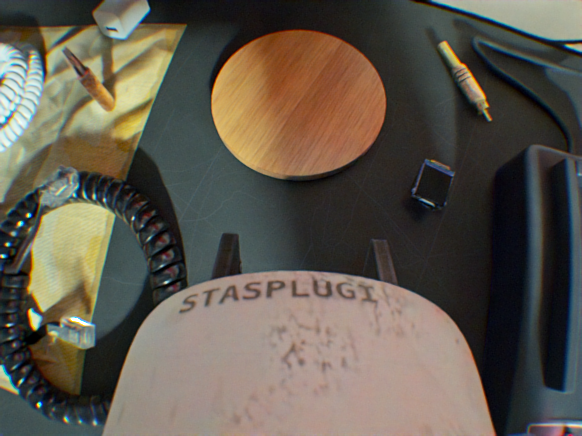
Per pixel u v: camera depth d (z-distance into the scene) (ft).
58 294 0.605
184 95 0.702
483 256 0.627
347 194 0.654
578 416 0.435
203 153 0.672
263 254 0.629
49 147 0.676
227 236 0.311
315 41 0.698
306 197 0.652
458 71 0.681
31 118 0.685
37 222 0.551
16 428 0.543
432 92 0.705
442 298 0.611
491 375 0.533
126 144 0.674
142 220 0.577
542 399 0.443
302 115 0.657
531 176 0.528
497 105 0.702
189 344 0.178
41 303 0.600
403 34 0.742
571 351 0.416
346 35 0.738
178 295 0.224
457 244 0.633
